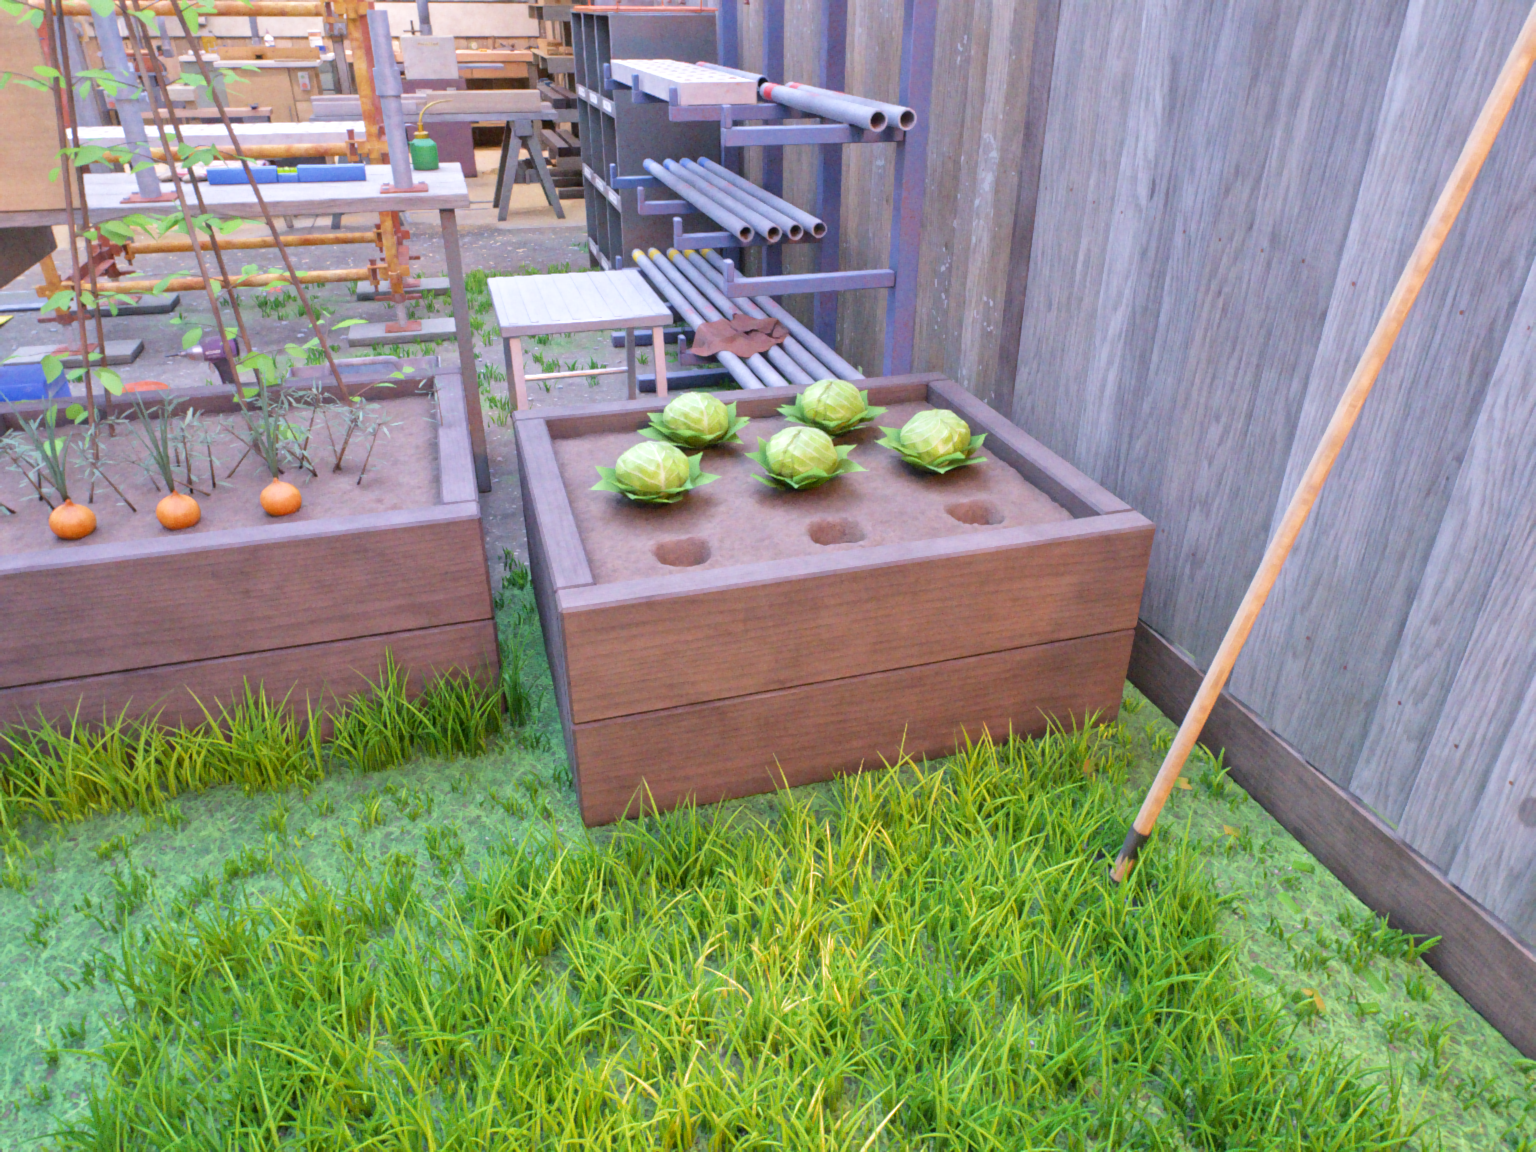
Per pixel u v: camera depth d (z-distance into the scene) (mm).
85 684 1876
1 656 1810
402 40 8030
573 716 1750
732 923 1622
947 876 1681
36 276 5497
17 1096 1408
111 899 1715
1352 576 1667
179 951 1571
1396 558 1577
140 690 1912
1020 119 2422
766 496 2157
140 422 2498
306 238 5001
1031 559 1884
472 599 2024
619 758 1816
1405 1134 1337
